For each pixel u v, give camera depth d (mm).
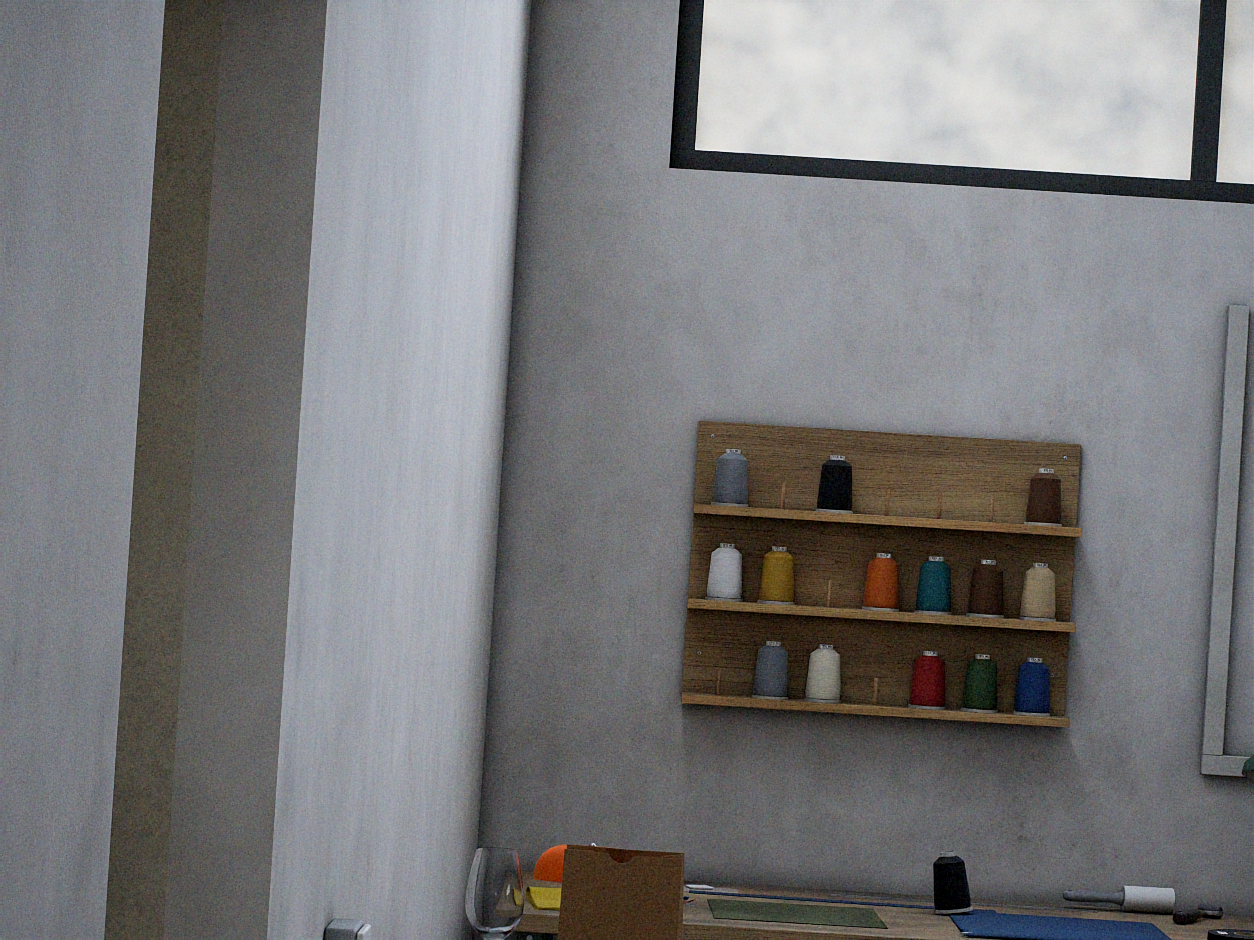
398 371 4044
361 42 3381
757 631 6422
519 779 6442
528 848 6440
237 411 3055
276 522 3053
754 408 6446
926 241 6445
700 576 6426
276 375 3055
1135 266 6436
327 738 3475
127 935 3049
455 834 5707
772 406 6445
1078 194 6441
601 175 6459
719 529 6427
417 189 4151
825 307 6446
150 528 3055
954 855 6100
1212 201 6435
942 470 6421
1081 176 6521
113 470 2076
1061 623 6313
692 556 6427
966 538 6418
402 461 4181
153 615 3054
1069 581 6412
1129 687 6423
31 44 1743
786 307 6448
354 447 3568
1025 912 6214
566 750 6442
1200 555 6424
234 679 3051
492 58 5409
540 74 6465
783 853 6430
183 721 3051
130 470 2140
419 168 4160
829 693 6335
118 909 3050
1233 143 6544
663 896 3928
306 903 3369
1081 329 6436
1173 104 6548
